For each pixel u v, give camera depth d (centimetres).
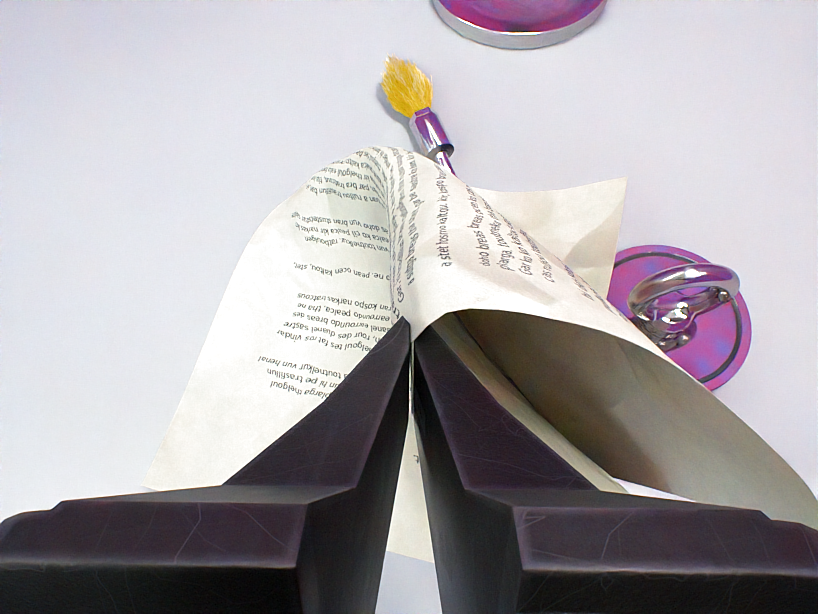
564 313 10.7
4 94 33.1
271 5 34.5
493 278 11.4
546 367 18.8
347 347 25.3
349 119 30.6
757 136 28.4
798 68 29.9
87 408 25.2
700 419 14.4
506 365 20.4
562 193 26.1
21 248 28.8
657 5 32.4
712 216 26.8
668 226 26.8
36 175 30.6
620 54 31.1
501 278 11.4
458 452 7.9
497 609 6.0
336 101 31.2
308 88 31.7
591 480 16.1
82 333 26.7
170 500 5.3
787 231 26.3
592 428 18.5
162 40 34.0
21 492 23.9
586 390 17.9
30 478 24.1
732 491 15.3
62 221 29.3
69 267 28.1
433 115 28.3
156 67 33.1
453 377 9.9
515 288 11.1
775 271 25.5
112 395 25.3
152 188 29.7
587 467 16.9
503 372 23.0
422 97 28.7
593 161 28.5
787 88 29.5
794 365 23.8
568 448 17.4
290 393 24.7
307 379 24.9
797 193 27.0
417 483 22.9
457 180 16.6
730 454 14.2
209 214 28.8
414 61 31.9
